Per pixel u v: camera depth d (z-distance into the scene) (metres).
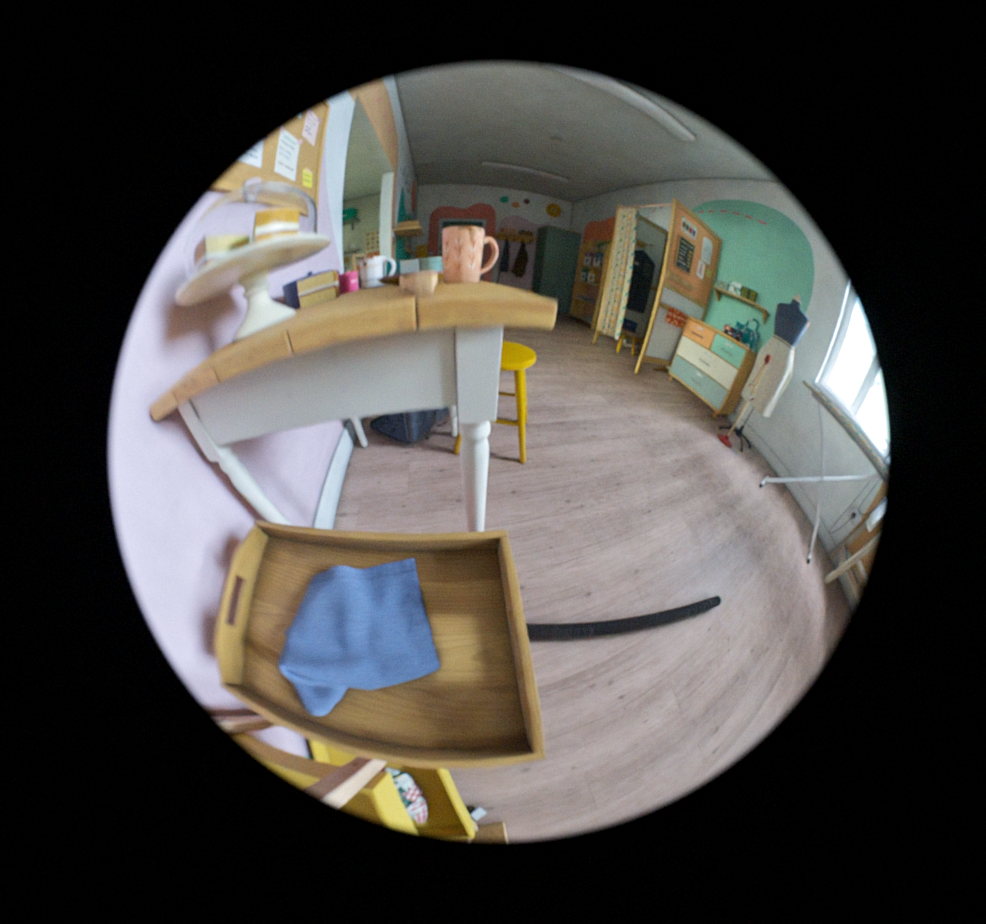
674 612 0.513
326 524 0.689
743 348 1.148
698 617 0.509
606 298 2.253
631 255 1.648
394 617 0.210
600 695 0.378
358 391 0.227
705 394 1.718
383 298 0.180
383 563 0.267
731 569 0.624
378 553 0.277
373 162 0.861
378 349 0.203
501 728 0.126
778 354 0.795
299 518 0.541
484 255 3.883
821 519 0.558
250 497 0.272
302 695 0.094
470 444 0.325
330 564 0.249
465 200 2.856
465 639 0.209
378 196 1.742
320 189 0.308
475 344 0.223
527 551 0.759
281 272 0.350
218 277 0.075
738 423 1.618
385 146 0.550
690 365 1.830
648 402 1.681
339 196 0.455
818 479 0.515
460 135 0.943
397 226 1.511
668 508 0.905
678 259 1.243
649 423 1.434
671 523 0.842
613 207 2.227
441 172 1.964
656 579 0.659
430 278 0.154
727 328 1.293
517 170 1.873
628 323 2.408
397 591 0.238
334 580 0.217
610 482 1.013
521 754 0.087
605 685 0.402
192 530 0.138
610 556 0.744
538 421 1.320
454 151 1.323
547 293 4.305
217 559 0.183
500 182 2.497
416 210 2.795
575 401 1.533
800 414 0.832
